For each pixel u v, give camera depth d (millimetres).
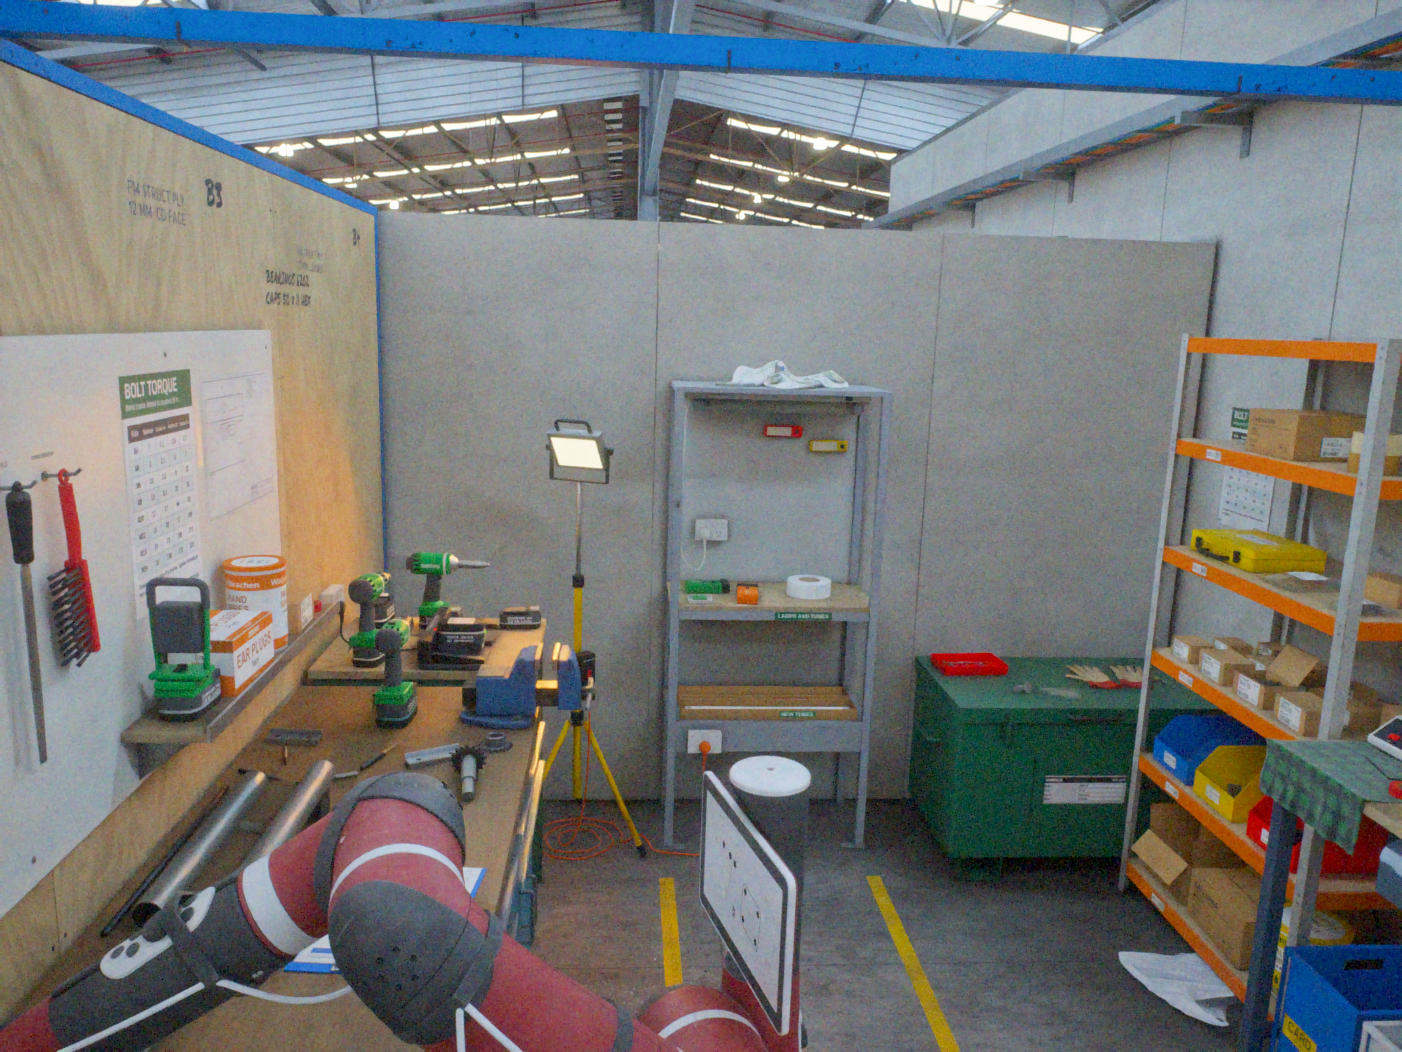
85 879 1720
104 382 1717
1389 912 2999
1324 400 3313
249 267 2426
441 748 2318
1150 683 3479
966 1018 2915
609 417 3862
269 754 2308
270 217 2564
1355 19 3199
